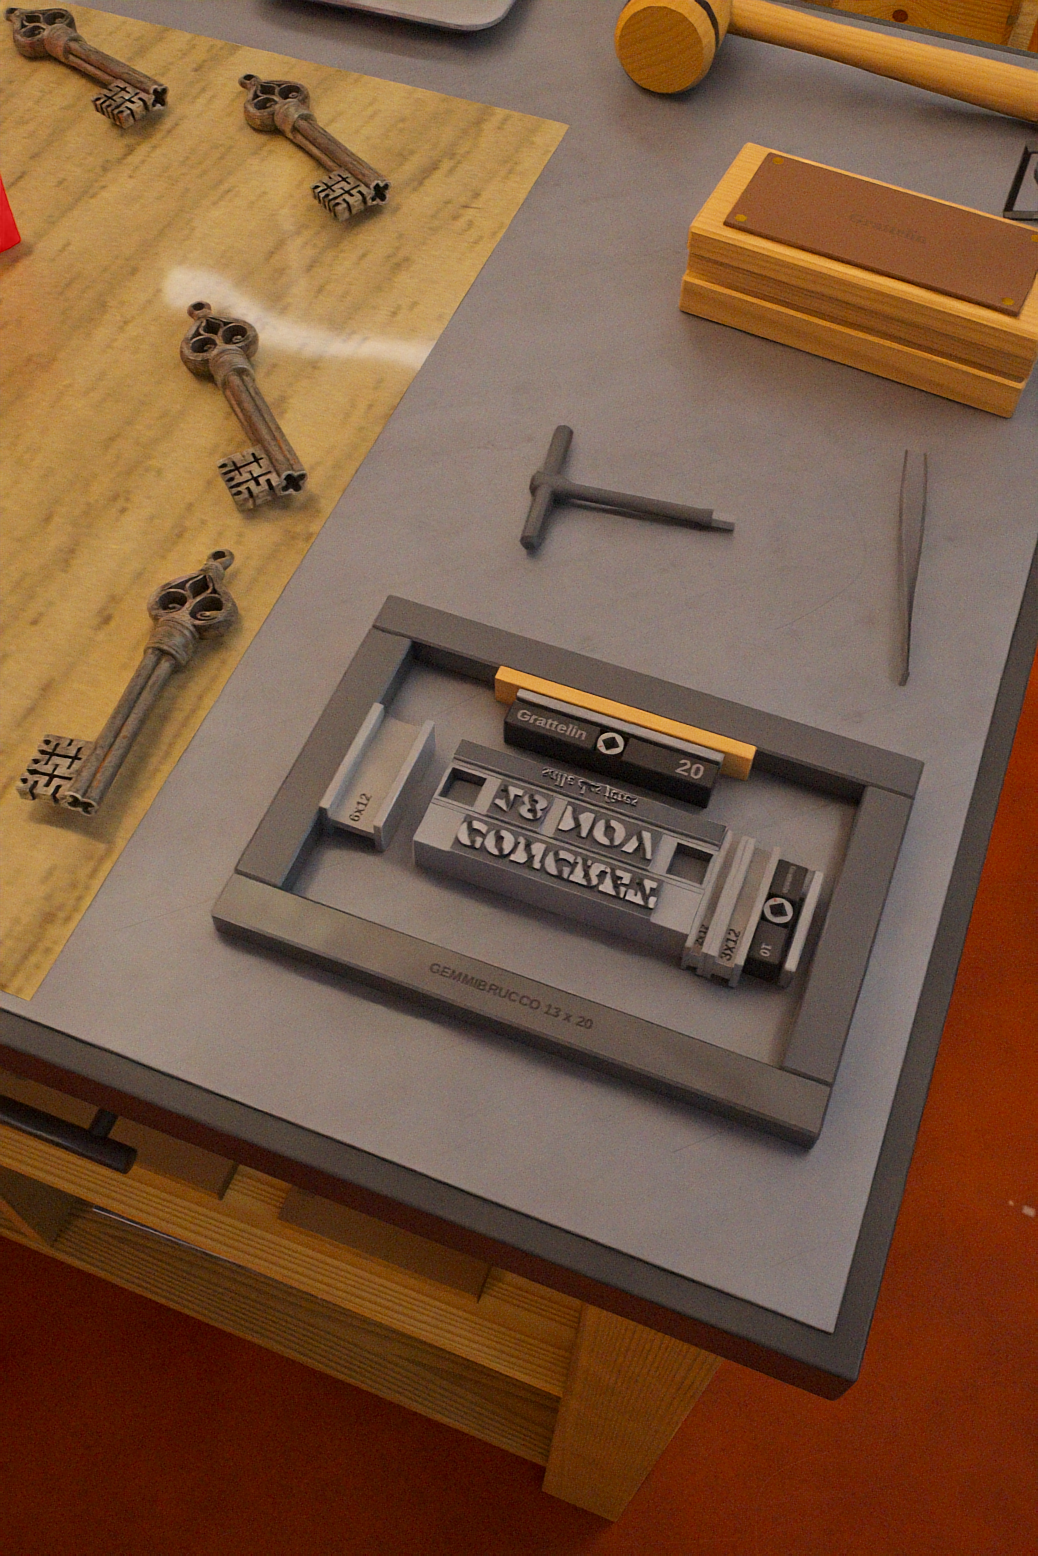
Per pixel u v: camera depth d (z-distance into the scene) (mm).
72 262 778
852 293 707
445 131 845
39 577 660
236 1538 1252
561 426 704
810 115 859
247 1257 971
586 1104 530
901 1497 1276
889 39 847
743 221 718
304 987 554
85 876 578
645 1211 509
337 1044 541
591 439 713
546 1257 503
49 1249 1249
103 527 677
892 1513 1269
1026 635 653
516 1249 506
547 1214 508
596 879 554
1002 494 696
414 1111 528
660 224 802
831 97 869
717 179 825
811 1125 510
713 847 566
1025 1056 1499
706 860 568
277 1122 527
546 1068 537
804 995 537
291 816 576
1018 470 705
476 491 693
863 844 572
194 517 681
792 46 861
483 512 686
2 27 896
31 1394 1312
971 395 722
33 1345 1334
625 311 763
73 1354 1331
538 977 557
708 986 556
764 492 695
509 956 562
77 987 552
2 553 667
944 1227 1403
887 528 684
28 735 613
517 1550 1250
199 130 842
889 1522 1265
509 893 573
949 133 851
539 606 655
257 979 555
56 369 733
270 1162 536
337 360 740
